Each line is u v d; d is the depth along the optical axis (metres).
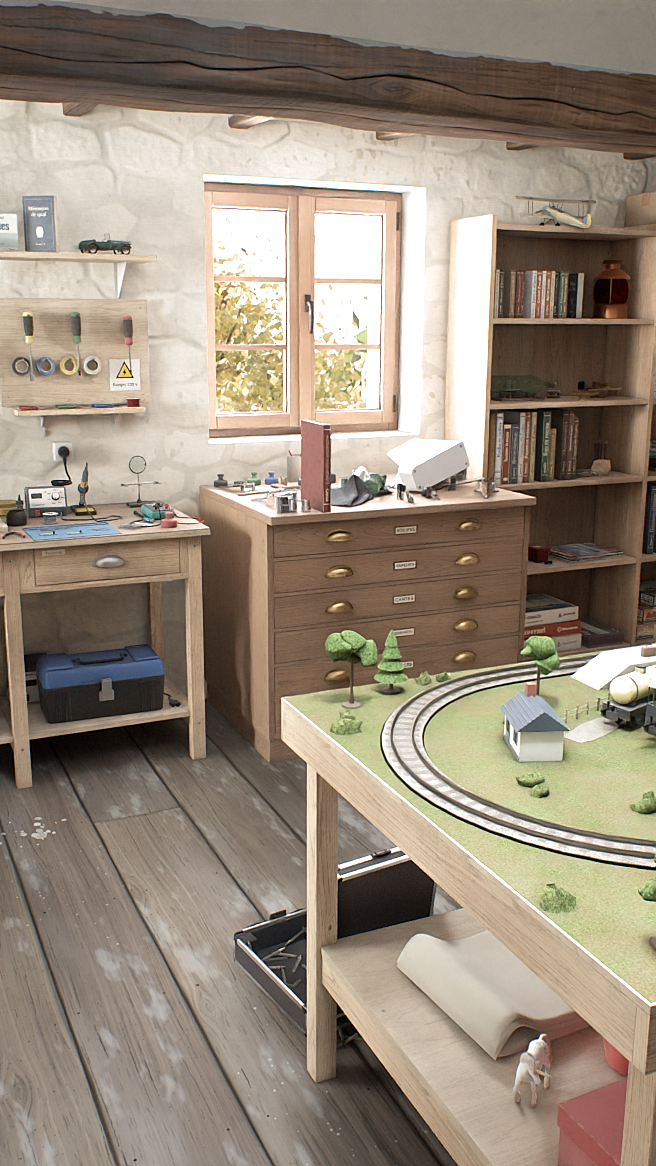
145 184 3.749
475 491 3.910
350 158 4.030
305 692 3.620
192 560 3.510
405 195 4.338
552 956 1.246
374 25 1.762
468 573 3.789
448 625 3.797
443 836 1.460
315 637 3.590
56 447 3.772
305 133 3.940
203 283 3.909
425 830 1.506
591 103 1.998
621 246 4.511
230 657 3.893
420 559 3.692
